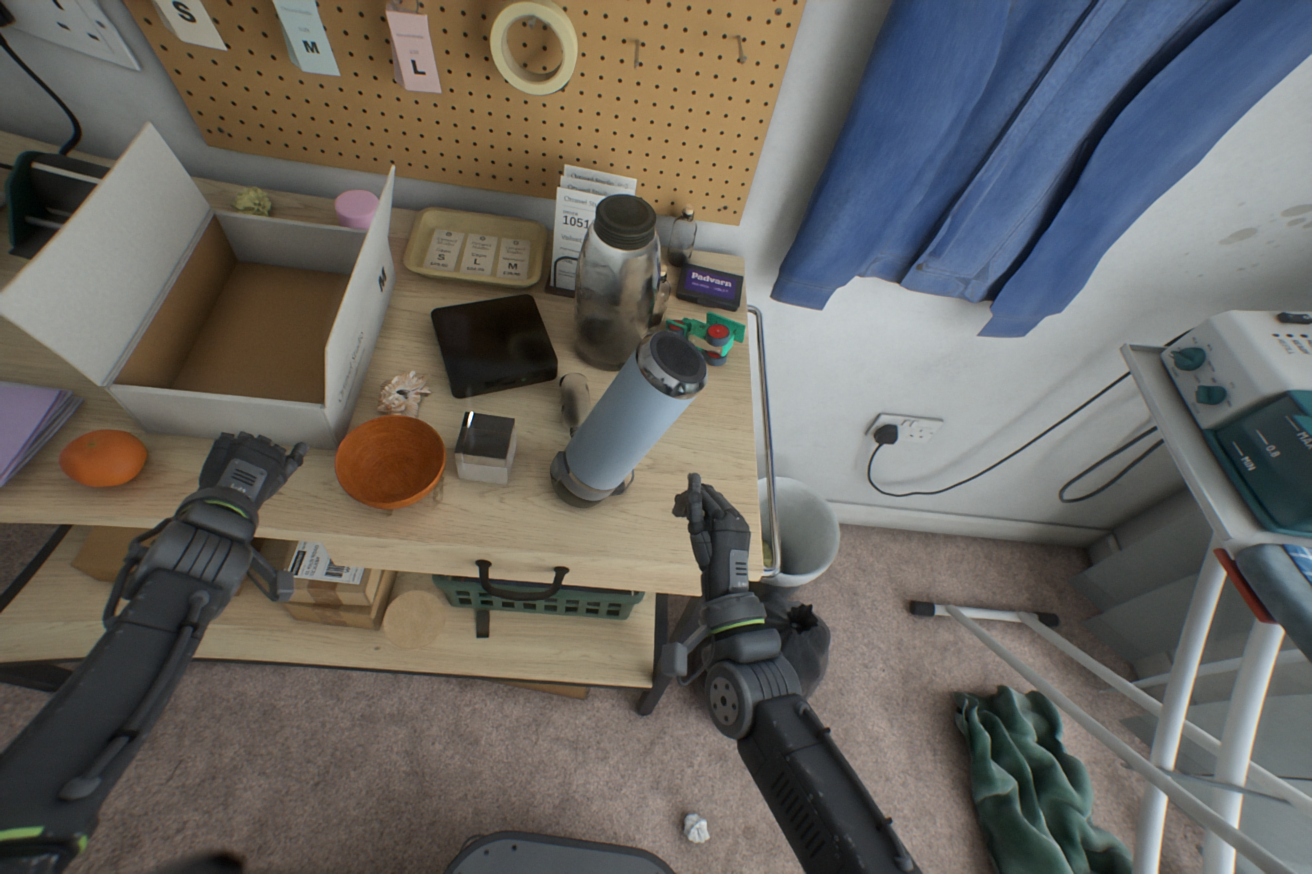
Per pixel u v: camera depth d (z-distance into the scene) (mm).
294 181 1074
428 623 1287
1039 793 1536
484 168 1019
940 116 867
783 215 1090
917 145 902
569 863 1170
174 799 1366
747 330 1048
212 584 563
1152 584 1688
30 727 463
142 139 807
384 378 905
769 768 574
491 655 1333
